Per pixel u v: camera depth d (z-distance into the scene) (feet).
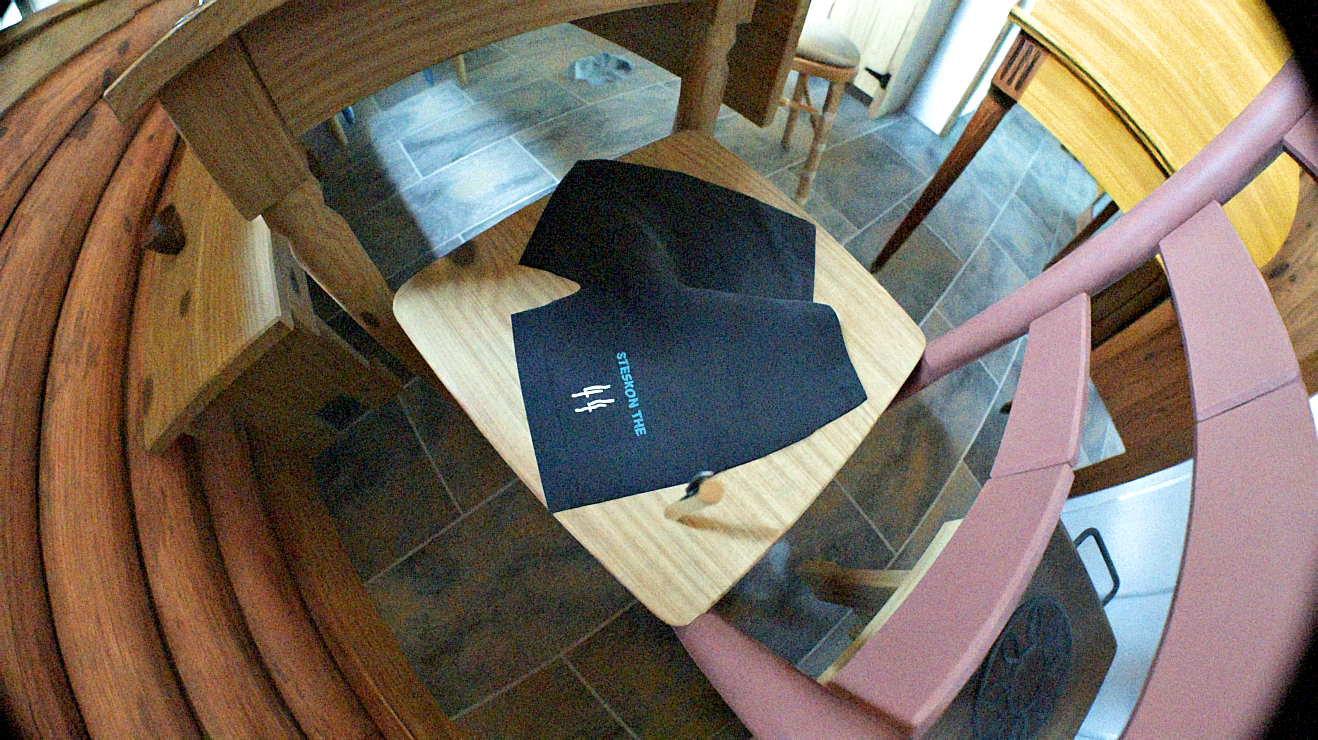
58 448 0.367
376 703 1.384
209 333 1.024
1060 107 1.116
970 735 0.619
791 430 1.013
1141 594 0.640
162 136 1.361
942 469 2.492
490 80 4.189
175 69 0.258
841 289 1.223
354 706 1.208
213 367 0.972
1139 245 0.390
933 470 2.487
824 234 1.320
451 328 1.085
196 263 1.160
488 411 0.997
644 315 1.099
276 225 0.805
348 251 1.073
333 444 2.317
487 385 1.024
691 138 1.493
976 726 0.591
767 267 1.224
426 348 1.056
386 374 2.267
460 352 1.057
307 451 2.160
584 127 3.742
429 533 2.162
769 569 2.202
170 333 1.007
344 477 2.238
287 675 1.005
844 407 1.048
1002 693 0.629
